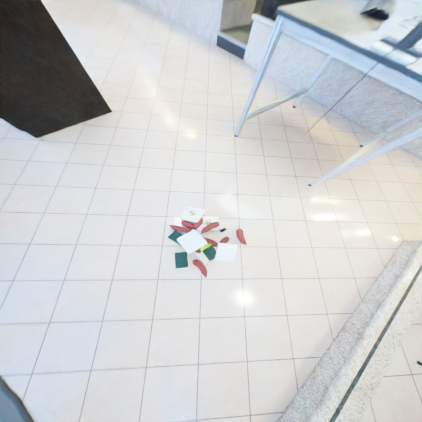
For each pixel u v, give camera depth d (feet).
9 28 2.421
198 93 5.158
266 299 3.011
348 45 1.923
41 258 2.895
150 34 6.260
